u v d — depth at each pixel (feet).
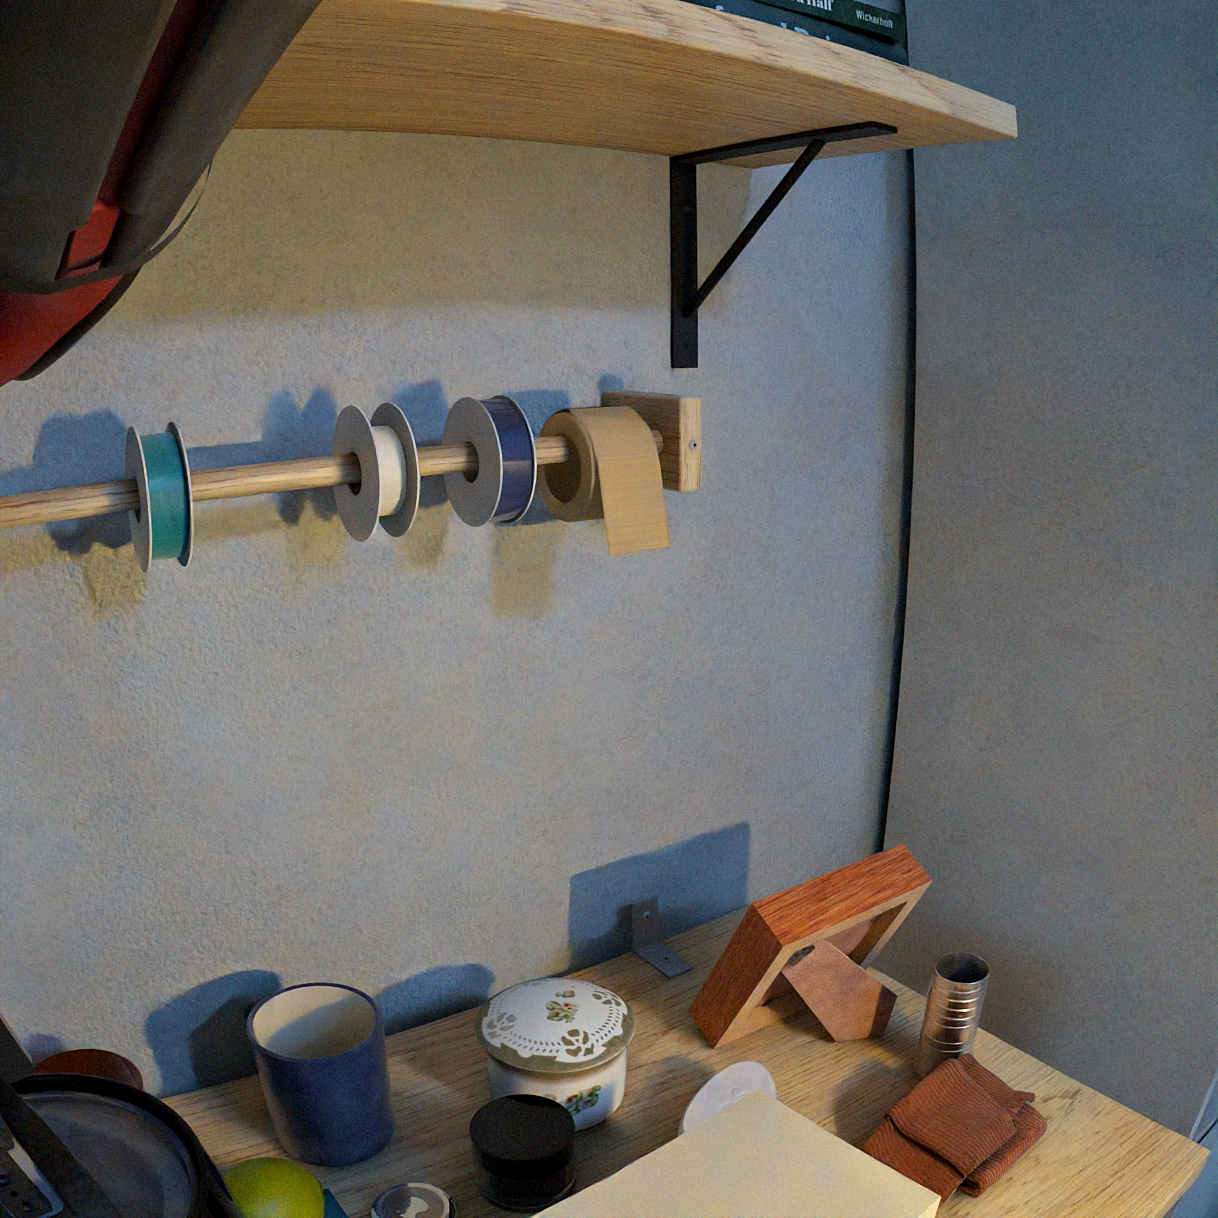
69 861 1.825
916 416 2.798
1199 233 1.952
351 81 1.453
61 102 0.381
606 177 2.172
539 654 2.343
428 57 1.348
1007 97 2.304
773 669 2.769
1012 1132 1.747
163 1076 2.015
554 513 2.092
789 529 2.694
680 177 2.261
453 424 1.958
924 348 2.729
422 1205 1.671
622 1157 1.867
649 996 2.424
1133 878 2.365
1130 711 2.339
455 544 2.169
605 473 1.958
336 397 1.955
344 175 1.855
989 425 2.591
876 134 1.807
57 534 1.705
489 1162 1.692
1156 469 2.185
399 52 1.309
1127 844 2.376
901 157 2.665
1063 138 2.198
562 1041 1.902
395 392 2.021
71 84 0.366
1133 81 1.982
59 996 1.851
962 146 2.466
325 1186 1.754
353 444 1.786
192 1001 2.028
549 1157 1.685
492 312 2.099
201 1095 1.988
